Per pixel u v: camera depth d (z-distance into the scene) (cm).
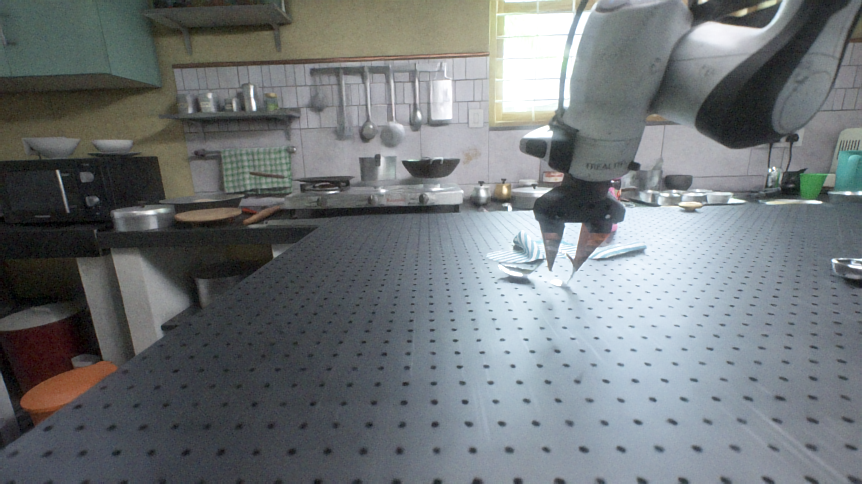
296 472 23.9
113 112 182.5
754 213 103.8
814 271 57.0
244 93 169.7
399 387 32.2
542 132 46.4
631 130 38.2
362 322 44.8
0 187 149.1
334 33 172.4
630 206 152.5
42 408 115.9
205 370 35.7
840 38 29.4
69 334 167.5
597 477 22.8
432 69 174.3
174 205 152.9
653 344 37.8
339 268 66.2
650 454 24.4
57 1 142.3
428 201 142.5
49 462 25.4
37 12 143.3
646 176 174.3
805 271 57.1
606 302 48.2
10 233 140.6
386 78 175.9
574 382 32.5
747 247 71.0
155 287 145.3
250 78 177.0
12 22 144.3
